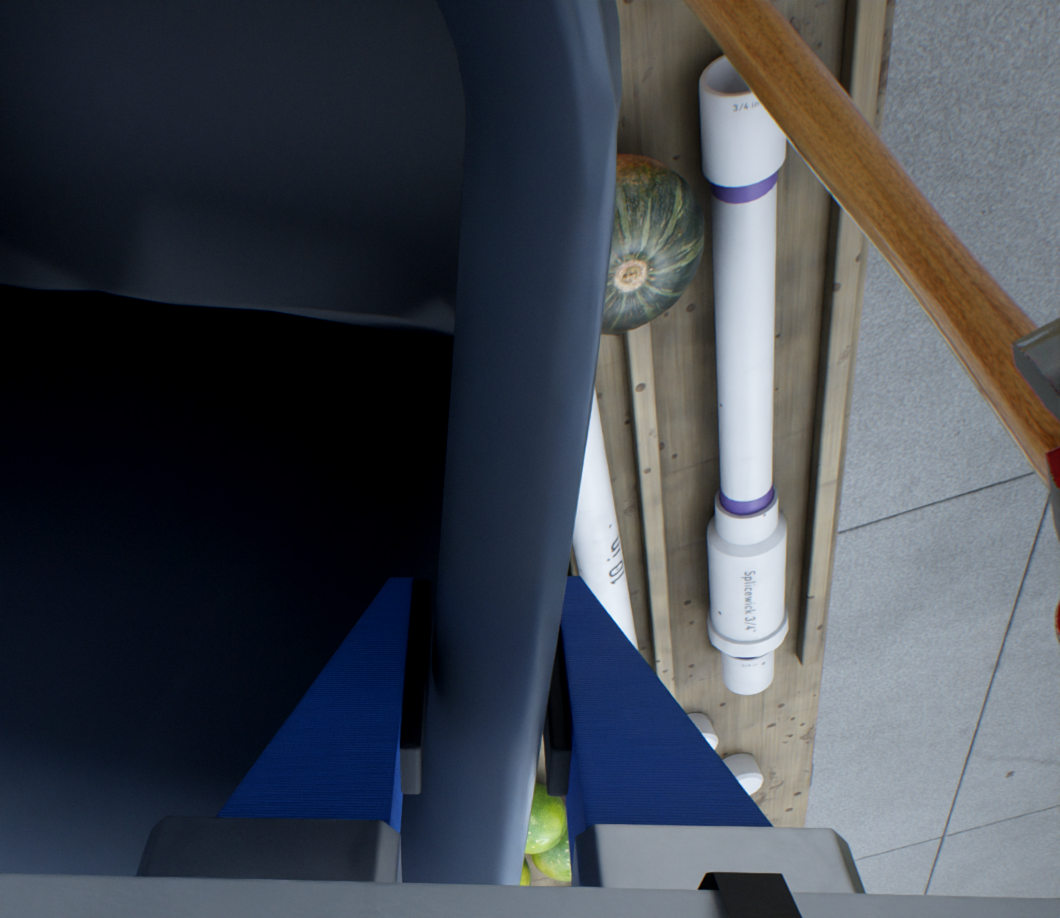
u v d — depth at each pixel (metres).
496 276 0.088
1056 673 2.302
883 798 2.609
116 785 0.162
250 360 0.224
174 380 0.220
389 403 0.214
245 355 0.226
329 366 0.222
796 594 0.772
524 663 0.104
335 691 0.117
